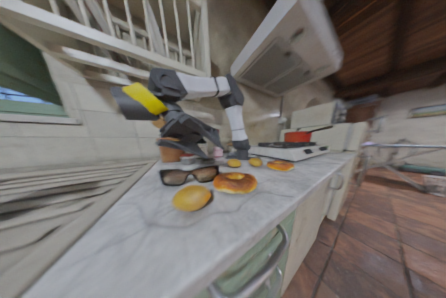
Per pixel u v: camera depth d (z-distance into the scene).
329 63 0.531
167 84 0.181
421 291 0.433
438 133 1.796
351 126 0.640
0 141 0.291
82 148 0.376
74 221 0.117
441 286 0.448
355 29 0.848
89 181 0.245
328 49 0.452
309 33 0.379
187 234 0.099
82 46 0.340
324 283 0.461
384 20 0.787
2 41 0.270
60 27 0.197
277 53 0.461
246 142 0.431
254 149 0.584
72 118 0.345
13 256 0.088
